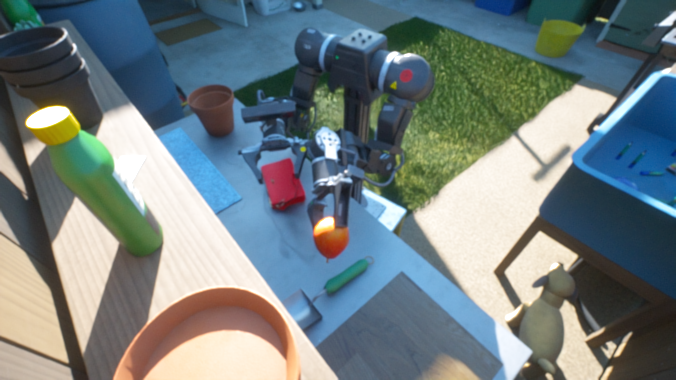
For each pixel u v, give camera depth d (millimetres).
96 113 519
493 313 1561
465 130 2495
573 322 1524
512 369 627
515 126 2527
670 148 1562
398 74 775
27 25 576
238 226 871
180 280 339
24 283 321
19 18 649
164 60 1986
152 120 1900
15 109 563
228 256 357
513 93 2819
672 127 1566
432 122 2586
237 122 1187
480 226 1903
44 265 389
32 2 1400
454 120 2597
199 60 3394
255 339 272
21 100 583
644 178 1434
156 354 266
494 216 1949
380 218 1379
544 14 3668
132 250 346
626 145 1464
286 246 826
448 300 721
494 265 1732
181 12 4335
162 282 338
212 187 964
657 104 1567
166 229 383
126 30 1592
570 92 2829
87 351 294
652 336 1250
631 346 1332
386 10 4213
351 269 744
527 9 4125
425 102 2751
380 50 814
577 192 1162
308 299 715
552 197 1256
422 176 2187
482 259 1757
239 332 276
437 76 3055
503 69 3097
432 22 3896
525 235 1430
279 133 759
